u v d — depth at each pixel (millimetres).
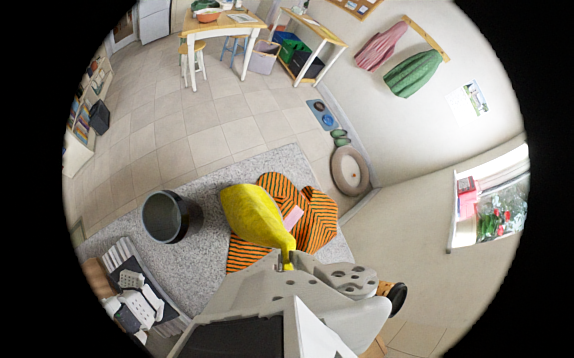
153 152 853
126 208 619
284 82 1643
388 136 1344
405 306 237
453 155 781
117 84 595
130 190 677
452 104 625
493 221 158
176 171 926
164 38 1015
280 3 1555
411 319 173
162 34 907
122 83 650
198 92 1152
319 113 1708
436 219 515
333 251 304
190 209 148
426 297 209
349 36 1081
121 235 122
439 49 445
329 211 323
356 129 1661
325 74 1641
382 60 958
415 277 324
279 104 1505
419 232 541
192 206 163
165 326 79
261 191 264
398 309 147
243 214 169
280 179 299
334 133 1623
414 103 954
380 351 94
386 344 136
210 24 551
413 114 1012
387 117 1265
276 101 1501
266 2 1526
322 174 1475
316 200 310
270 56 1286
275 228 136
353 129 1689
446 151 838
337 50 1309
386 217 926
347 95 1546
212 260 205
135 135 772
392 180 1485
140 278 94
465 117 554
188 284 167
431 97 781
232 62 1320
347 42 1150
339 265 59
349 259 315
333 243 310
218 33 672
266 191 272
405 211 823
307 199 311
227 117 1225
